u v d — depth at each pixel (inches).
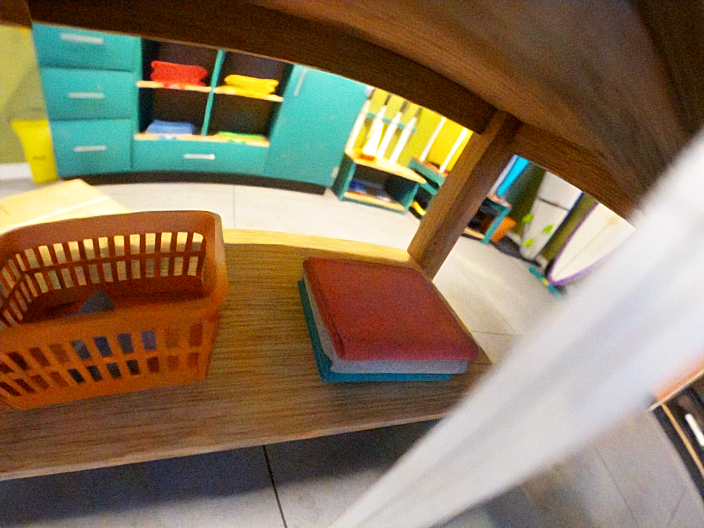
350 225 57.89
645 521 40.82
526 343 3.74
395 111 58.53
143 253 13.69
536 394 4.14
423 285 22.28
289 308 20.27
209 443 12.97
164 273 17.52
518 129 19.83
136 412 12.04
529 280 86.35
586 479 39.68
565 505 34.81
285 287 21.47
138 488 18.11
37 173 27.70
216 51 29.55
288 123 43.53
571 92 4.06
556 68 3.48
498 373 4.21
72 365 8.90
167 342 14.63
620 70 3.36
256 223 45.12
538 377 3.76
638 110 4.40
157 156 37.41
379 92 52.11
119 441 10.96
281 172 53.63
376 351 15.77
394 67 13.95
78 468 9.68
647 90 3.78
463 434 5.09
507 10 2.32
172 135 35.93
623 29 2.41
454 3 2.20
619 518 38.12
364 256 29.21
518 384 4.03
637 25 2.27
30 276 9.80
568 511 34.43
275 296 20.46
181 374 13.15
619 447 49.83
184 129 36.67
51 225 8.76
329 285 17.72
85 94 19.26
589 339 3.11
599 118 4.75
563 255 84.69
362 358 15.61
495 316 57.14
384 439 29.87
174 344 14.77
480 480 5.11
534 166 85.34
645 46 2.67
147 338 12.88
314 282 18.17
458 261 68.47
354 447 28.03
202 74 28.28
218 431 13.48
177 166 41.61
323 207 59.66
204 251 15.86
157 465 19.70
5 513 11.42
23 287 11.45
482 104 18.29
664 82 3.47
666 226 1.99
